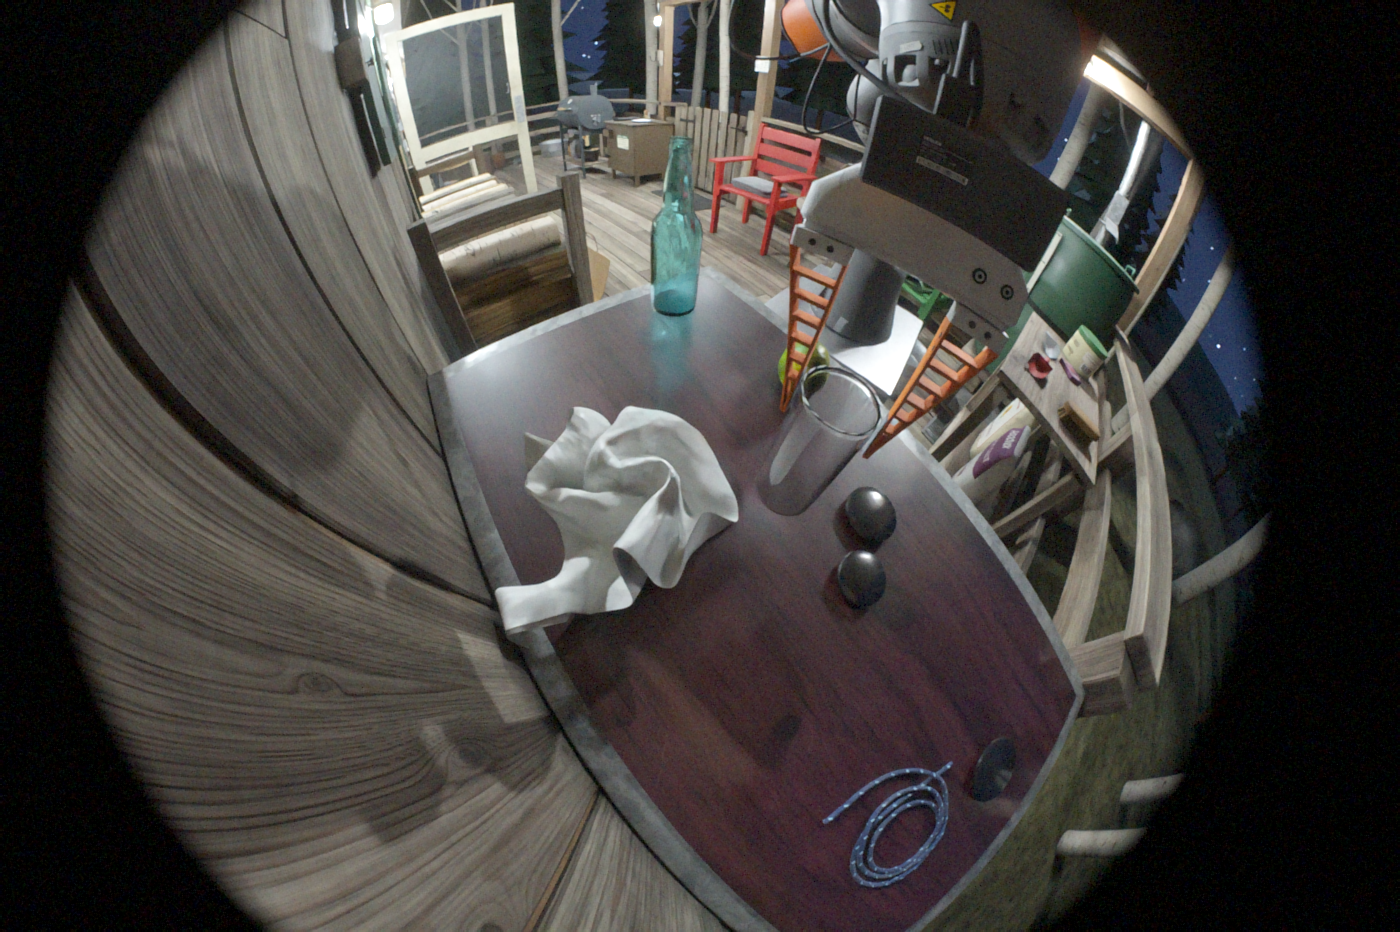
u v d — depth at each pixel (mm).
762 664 262
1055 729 163
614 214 2722
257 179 75
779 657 265
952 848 124
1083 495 549
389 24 848
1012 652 235
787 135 1853
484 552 315
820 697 243
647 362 445
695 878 157
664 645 273
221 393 63
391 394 279
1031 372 585
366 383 222
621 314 500
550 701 246
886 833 158
